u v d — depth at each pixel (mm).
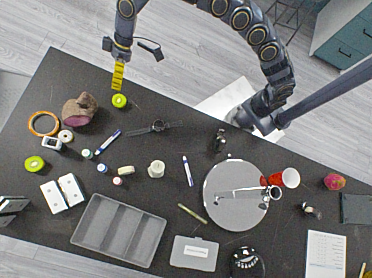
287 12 2024
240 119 904
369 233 930
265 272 780
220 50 1764
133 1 399
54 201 613
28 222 619
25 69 1362
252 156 841
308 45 2027
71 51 1454
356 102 2071
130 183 708
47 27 1438
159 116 770
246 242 779
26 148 647
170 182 742
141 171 723
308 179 892
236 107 944
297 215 851
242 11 408
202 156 788
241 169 786
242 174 784
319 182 904
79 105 628
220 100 983
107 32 1540
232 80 1748
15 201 557
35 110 669
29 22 1413
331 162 1877
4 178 620
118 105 710
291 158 887
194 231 737
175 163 757
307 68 1978
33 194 633
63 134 669
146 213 673
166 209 724
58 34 1449
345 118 2001
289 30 1995
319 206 885
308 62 1993
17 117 654
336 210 904
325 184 877
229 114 949
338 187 836
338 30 1688
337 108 1995
